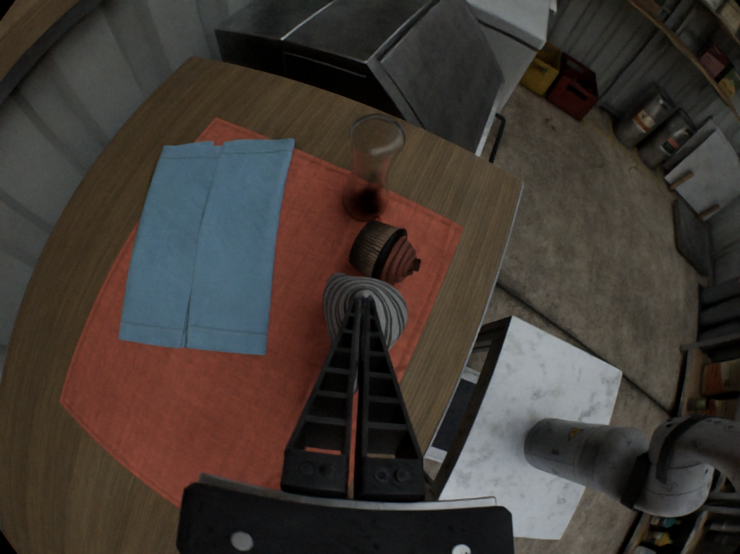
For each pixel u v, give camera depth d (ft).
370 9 1.598
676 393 4.409
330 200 1.275
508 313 4.399
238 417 1.007
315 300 1.157
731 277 4.595
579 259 4.834
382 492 0.260
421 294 1.214
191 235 1.149
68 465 0.787
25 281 1.056
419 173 1.367
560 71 5.344
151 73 1.437
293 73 1.658
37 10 0.322
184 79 1.399
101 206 1.144
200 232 1.148
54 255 1.041
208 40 1.717
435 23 1.801
